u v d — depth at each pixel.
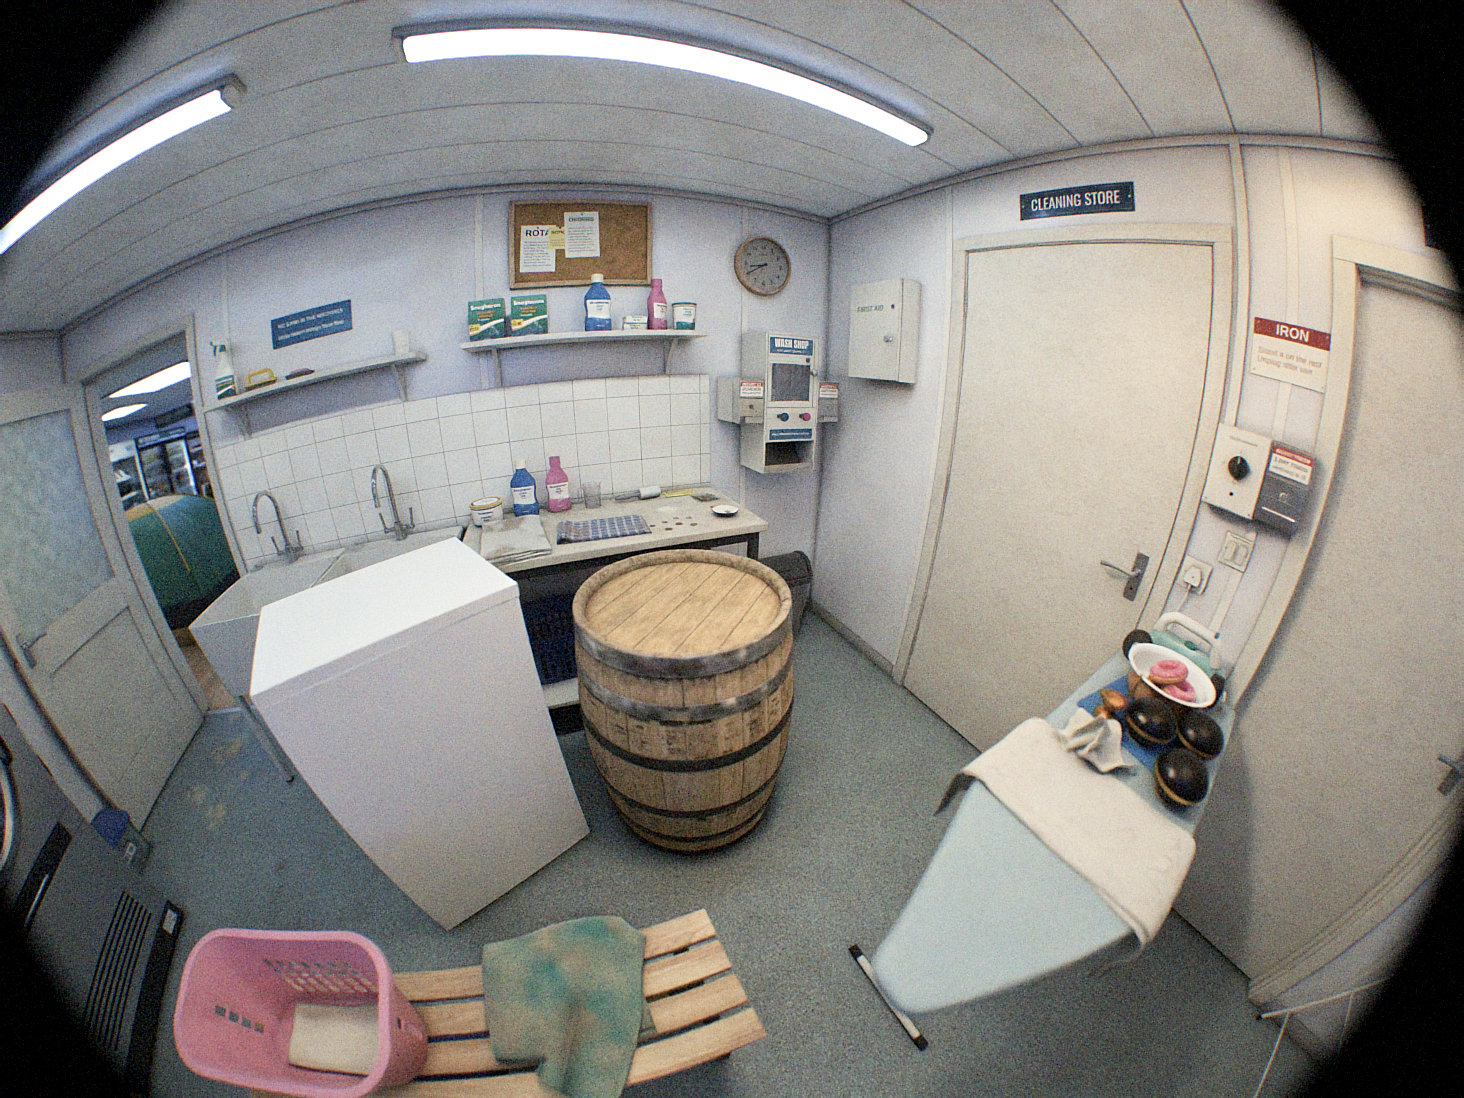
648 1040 0.715
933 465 1.677
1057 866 0.410
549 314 1.582
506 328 1.464
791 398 2.021
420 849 0.819
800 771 1.618
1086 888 0.366
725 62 0.623
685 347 1.873
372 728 0.698
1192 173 0.431
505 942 0.589
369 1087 0.203
